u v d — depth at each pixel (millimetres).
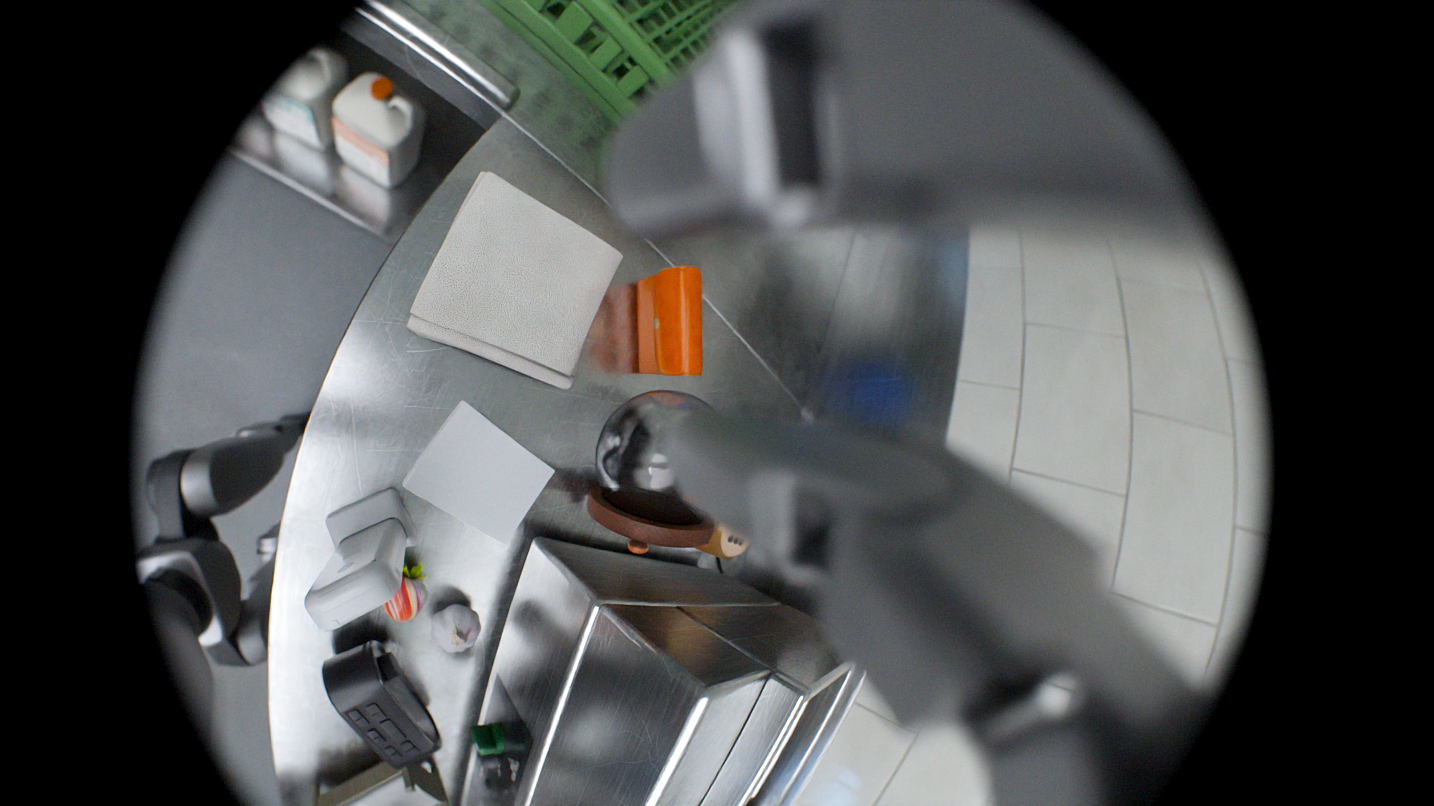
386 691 197
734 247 471
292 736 159
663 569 420
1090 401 374
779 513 56
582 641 237
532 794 218
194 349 343
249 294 428
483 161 217
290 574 174
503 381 295
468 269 228
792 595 592
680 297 315
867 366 643
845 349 686
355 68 323
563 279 291
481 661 322
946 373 537
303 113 253
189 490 163
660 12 245
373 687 189
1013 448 450
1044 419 422
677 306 319
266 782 447
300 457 176
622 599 260
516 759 239
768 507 56
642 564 402
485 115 211
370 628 230
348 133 339
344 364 190
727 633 272
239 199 318
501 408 300
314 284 559
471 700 316
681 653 202
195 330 334
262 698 512
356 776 194
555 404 340
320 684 190
